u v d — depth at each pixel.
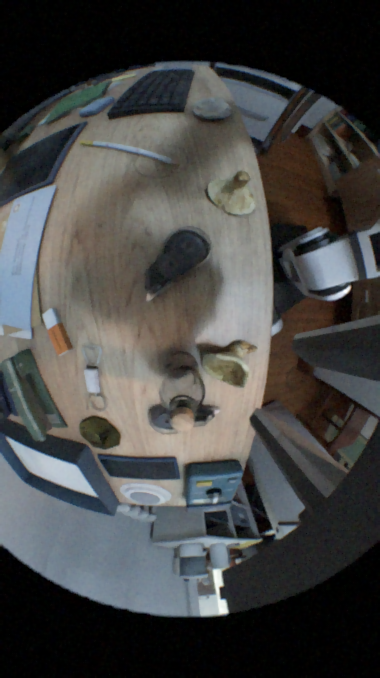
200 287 0.174
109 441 0.208
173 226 0.156
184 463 0.235
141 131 0.111
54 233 0.145
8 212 0.119
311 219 0.799
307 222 0.806
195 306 0.178
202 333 0.185
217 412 0.200
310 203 0.765
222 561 0.335
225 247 0.164
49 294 0.163
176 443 0.222
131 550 0.351
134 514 0.480
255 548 0.834
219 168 0.137
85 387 0.194
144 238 0.158
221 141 0.123
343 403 1.093
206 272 0.170
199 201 0.150
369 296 0.599
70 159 0.113
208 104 0.073
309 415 1.177
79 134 0.094
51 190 0.118
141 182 0.139
